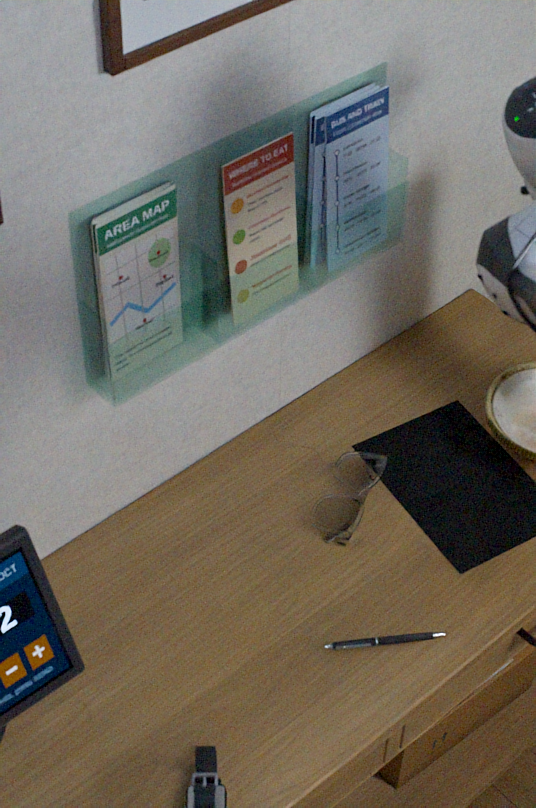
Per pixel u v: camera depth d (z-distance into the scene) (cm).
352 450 169.3
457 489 164.9
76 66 118.3
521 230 112.4
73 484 153.1
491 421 164.7
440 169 169.4
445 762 204.5
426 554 157.7
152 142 130.7
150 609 151.5
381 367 180.1
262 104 138.8
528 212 113.3
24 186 122.3
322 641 148.8
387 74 150.6
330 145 146.0
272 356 166.8
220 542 158.6
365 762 149.4
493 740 207.3
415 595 153.5
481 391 177.2
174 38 122.5
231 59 131.7
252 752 138.7
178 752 138.6
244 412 169.5
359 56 145.3
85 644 148.0
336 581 154.8
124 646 147.9
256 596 153.1
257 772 137.0
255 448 169.3
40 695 134.0
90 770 136.8
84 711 141.8
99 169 127.8
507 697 209.1
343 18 139.8
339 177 149.9
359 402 175.4
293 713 142.2
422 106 158.9
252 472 166.5
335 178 149.5
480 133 171.2
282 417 173.2
